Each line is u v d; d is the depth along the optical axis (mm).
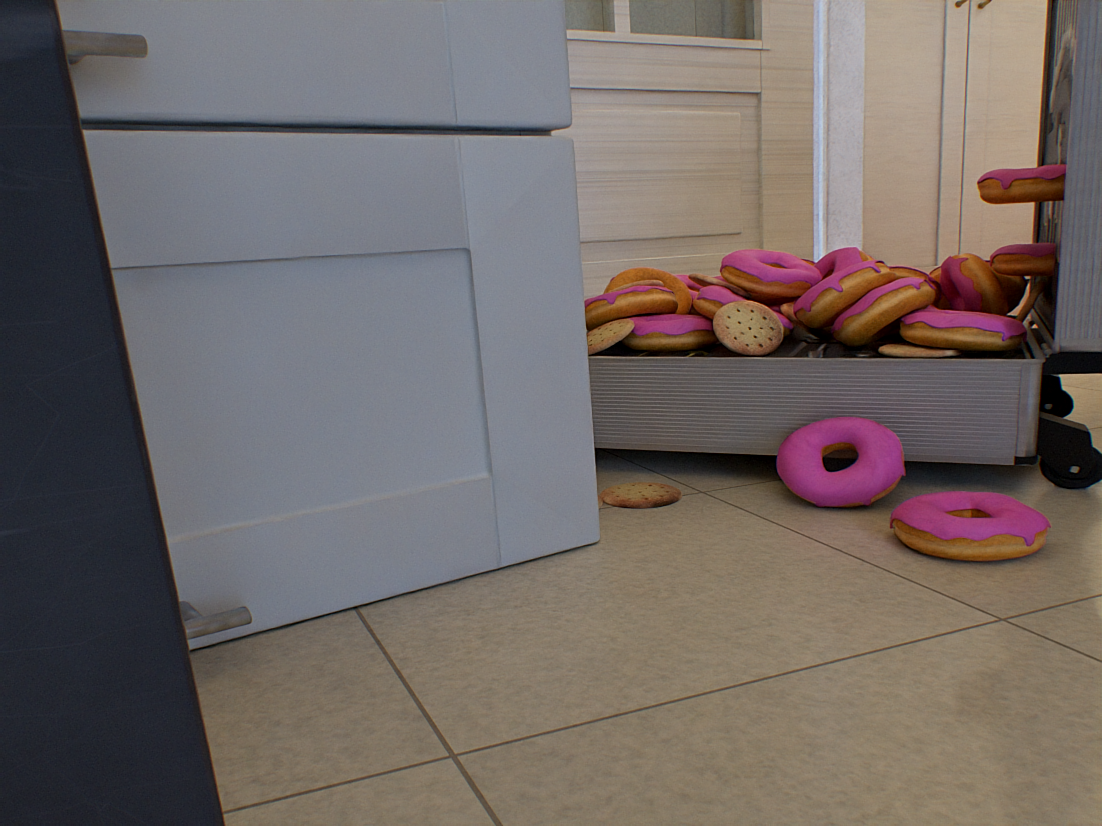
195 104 526
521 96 637
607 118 1793
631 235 1870
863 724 471
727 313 904
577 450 719
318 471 614
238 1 529
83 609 212
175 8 512
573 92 1758
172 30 513
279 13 542
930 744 451
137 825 228
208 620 543
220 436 575
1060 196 818
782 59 1945
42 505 204
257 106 545
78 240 195
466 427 669
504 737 473
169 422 557
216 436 574
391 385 631
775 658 545
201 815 234
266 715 505
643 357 906
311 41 554
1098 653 533
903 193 2750
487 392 666
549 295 679
